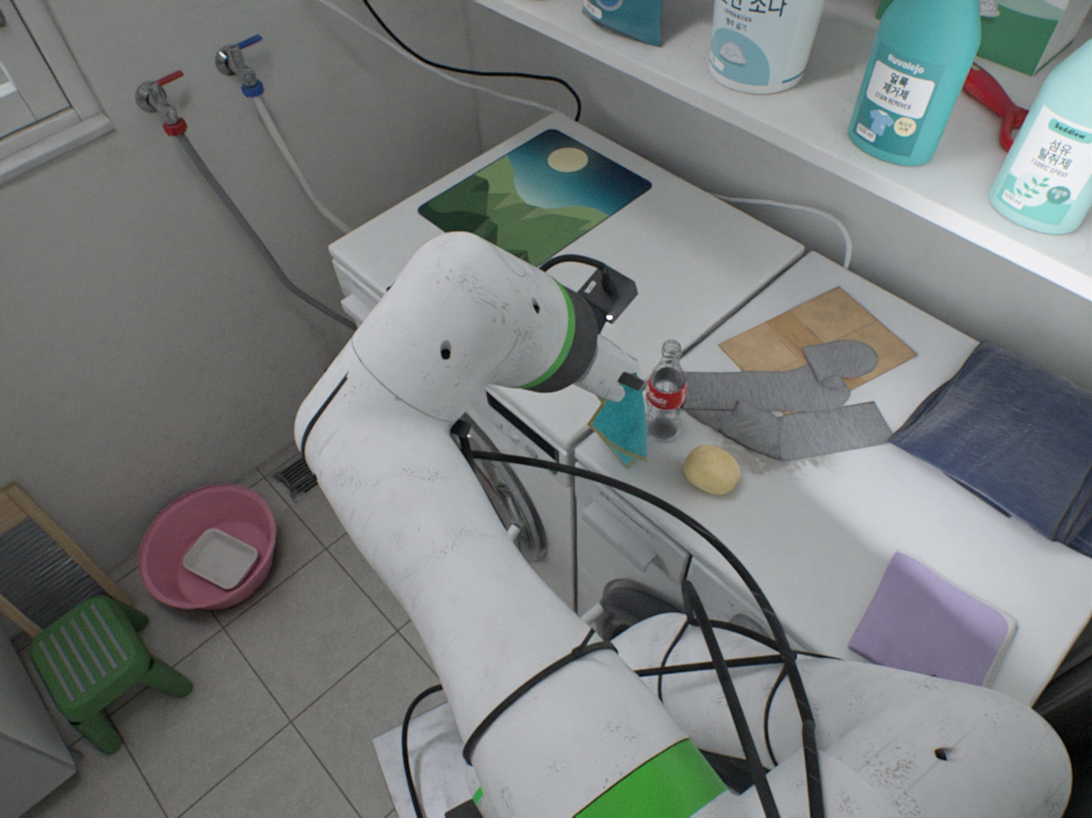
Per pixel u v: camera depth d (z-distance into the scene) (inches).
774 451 40.61
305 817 62.15
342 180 69.06
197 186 59.67
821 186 50.74
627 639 32.59
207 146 58.36
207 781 64.17
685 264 50.02
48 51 48.46
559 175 56.24
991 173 28.33
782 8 29.00
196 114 56.34
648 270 49.87
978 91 30.57
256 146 61.22
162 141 55.73
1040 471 36.89
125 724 67.33
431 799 37.55
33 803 60.72
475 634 18.62
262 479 82.01
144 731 66.89
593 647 18.34
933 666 33.53
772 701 22.52
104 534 73.41
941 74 25.76
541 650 18.02
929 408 41.53
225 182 61.15
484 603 19.02
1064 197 24.96
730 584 37.38
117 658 62.80
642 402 35.54
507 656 18.03
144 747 66.08
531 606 19.02
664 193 54.43
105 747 64.65
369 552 21.23
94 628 64.48
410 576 20.14
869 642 33.99
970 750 16.41
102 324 60.76
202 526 77.96
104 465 68.77
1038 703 54.31
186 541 77.15
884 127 28.08
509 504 52.81
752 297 49.27
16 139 50.07
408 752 38.92
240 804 62.97
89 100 51.81
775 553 37.62
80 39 48.30
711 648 18.92
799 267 49.30
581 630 18.97
